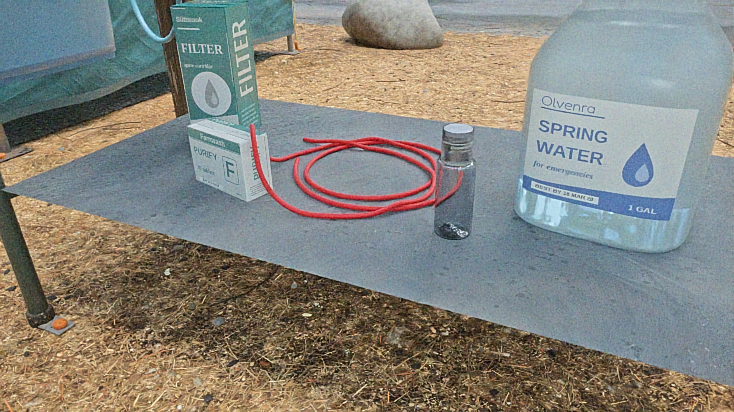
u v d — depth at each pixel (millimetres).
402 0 2086
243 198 564
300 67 1872
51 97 1244
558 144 454
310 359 604
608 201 449
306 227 509
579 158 448
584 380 568
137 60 1462
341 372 586
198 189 589
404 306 685
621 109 415
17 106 1185
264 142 557
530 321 376
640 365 585
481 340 626
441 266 444
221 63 680
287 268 767
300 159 667
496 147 679
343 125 766
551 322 375
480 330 641
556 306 392
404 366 591
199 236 491
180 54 692
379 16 2074
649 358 341
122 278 750
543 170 472
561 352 605
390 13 2072
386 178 614
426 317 665
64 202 558
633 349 349
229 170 561
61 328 654
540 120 458
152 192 581
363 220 523
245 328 654
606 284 416
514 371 581
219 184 584
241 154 538
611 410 532
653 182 425
